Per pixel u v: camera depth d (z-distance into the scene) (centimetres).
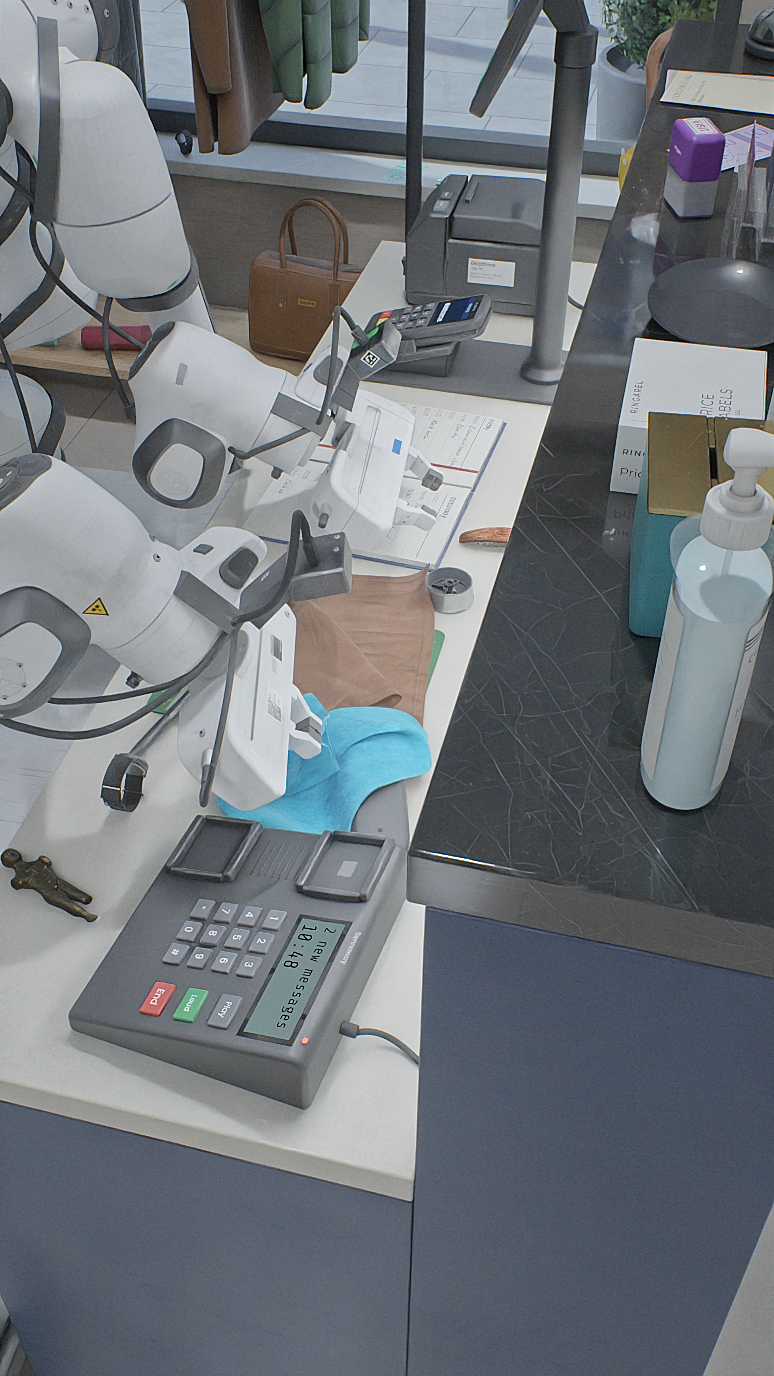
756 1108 71.1
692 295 108.0
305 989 89.5
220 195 307.7
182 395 124.5
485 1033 72.9
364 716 112.5
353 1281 98.3
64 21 110.7
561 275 152.5
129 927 97.8
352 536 126.3
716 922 62.1
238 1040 87.4
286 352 282.3
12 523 84.9
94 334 284.2
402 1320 100.6
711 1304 86.6
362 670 120.1
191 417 126.2
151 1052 91.3
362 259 309.1
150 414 127.4
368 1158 87.1
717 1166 75.7
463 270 172.0
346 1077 91.5
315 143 302.6
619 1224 82.9
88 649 150.2
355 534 126.1
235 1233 98.0
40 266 135.2
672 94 143.5
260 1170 90.4
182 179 307.5
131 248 114.3
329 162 296.5
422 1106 79.6
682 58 153.2
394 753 109.3
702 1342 90.4
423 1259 93.0
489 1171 82.7
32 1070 91.9
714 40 158.0
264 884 98.3
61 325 141.5
